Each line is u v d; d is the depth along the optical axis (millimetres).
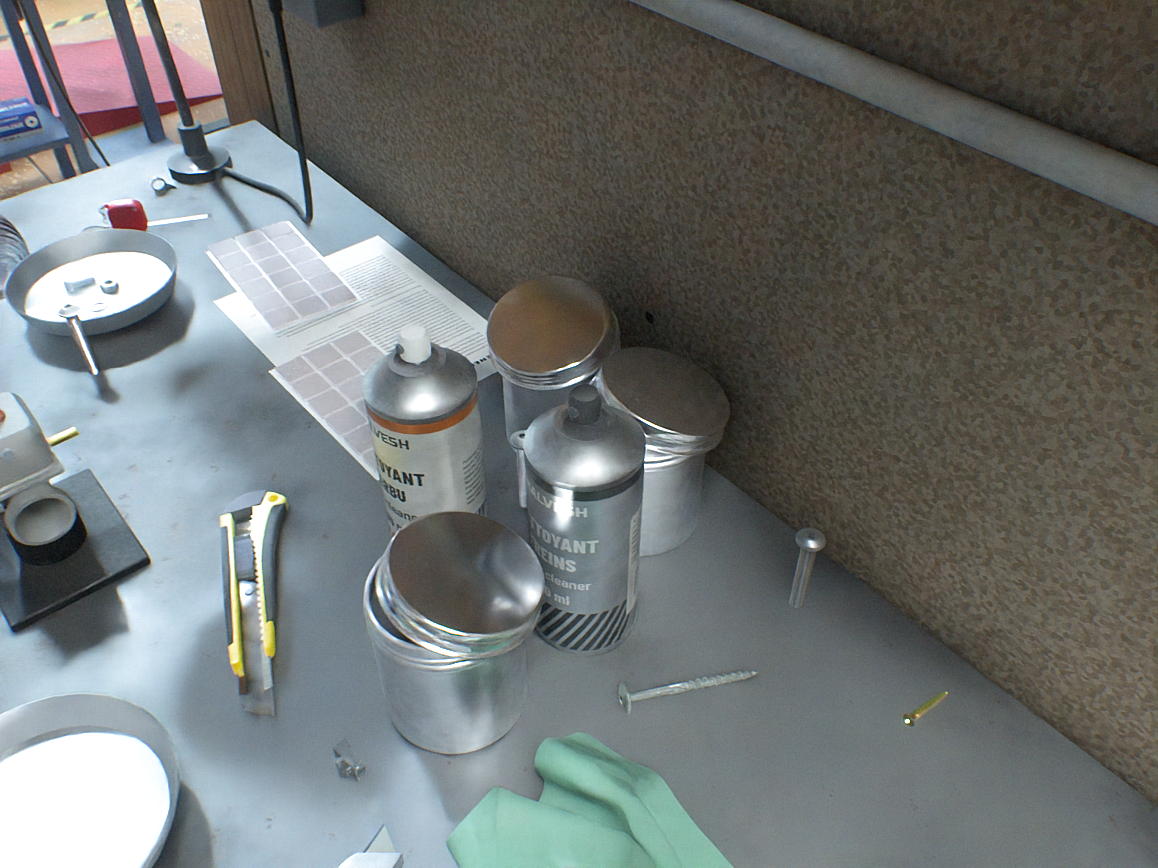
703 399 646
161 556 689
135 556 679
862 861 535
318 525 709
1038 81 435
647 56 616
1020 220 470
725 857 537
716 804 559
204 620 650
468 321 880
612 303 764
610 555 570
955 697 607
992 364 518
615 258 736
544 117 727
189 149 1050
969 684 614
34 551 663
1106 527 508
